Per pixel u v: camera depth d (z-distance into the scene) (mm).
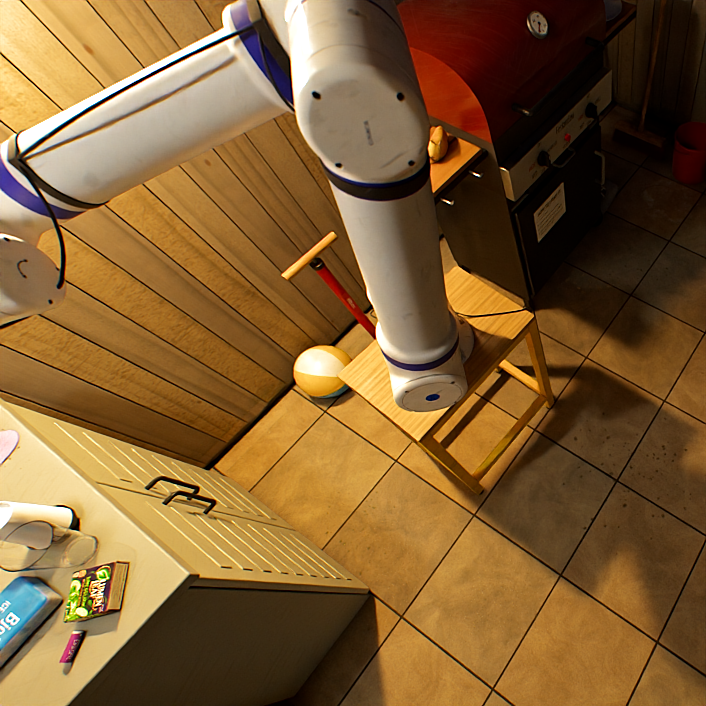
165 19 1111
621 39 2511
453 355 967
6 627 800
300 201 1610
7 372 1164
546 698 1484
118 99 564
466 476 1553
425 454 1841
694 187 2532
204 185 1342
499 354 1287
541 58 1347
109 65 1068
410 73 510
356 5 504
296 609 1256
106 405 1390
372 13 512
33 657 810
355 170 532
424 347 888
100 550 889
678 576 1651
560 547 1691
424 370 930
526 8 1315
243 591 1039
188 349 1519
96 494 937
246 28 531
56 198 603
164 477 1171
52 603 832
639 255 2312
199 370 1582
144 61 1115
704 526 1729
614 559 1674
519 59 1292
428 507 1749
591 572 1654
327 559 1585
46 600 823
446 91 1261
